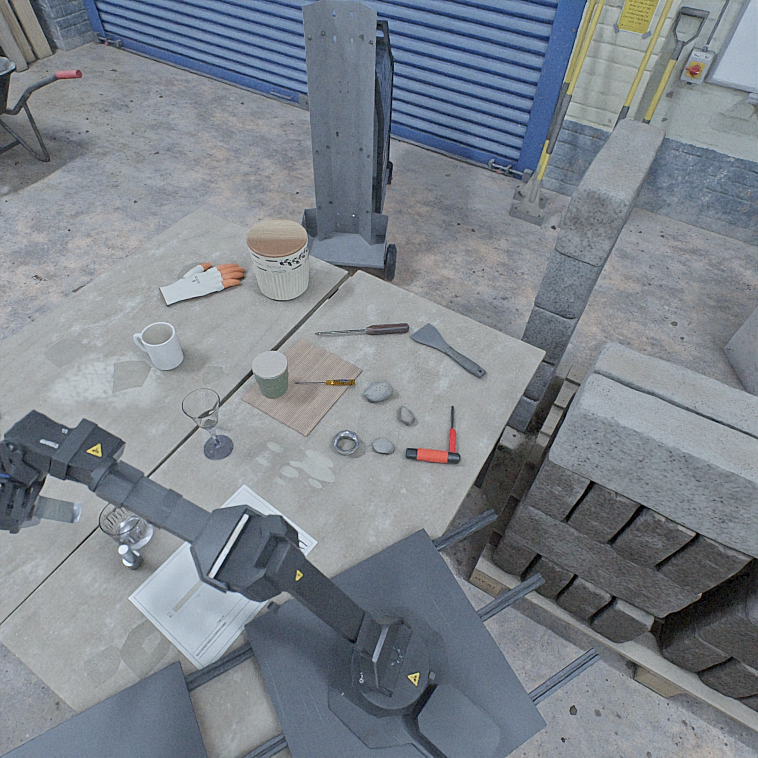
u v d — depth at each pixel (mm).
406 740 830
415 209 3088
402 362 1366
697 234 3024
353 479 1152
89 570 1012
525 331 1753
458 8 2877
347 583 987
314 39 1989
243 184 3193
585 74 2739
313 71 2067
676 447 932
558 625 1681
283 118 3731
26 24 4037
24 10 3992
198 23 3839
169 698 863
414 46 3137
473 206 3127
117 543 1047
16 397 1258
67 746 819
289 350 1374
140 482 650
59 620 955
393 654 788
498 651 923
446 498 1130
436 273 2735
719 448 932
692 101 2676
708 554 1072
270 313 1462
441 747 789
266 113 3770
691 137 2783
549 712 1531
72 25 4276
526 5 2702
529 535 1413
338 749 828
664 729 1514
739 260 2886
